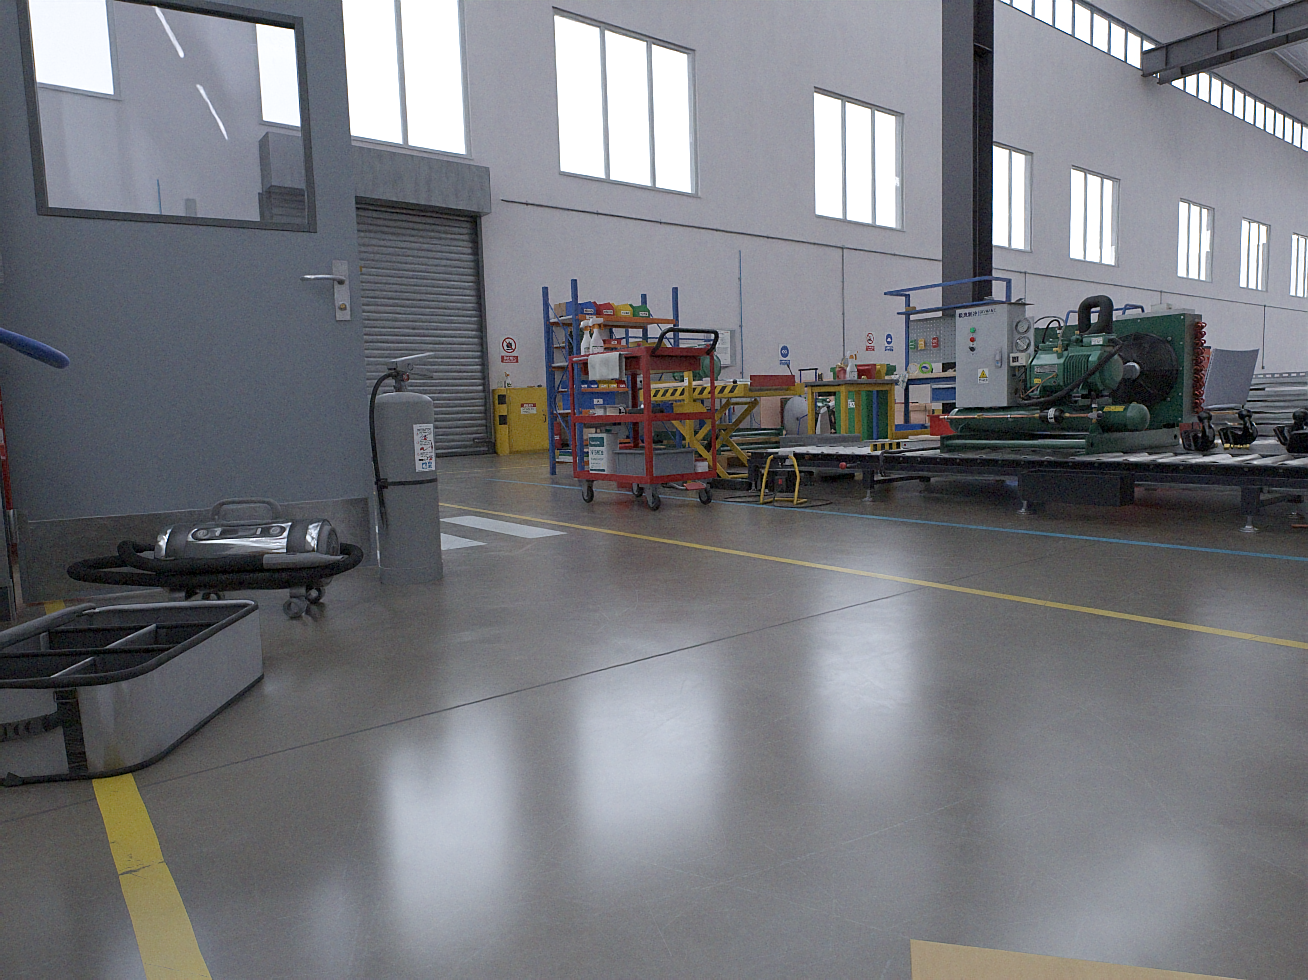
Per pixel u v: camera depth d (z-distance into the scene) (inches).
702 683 65.81
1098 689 61.64
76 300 102.92
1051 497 145.87
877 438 337.65
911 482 224.28
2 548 94.28
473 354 454.26
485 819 44.79
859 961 32.44
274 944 34.65
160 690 54.41
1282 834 40.72
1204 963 31.70
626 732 56.28
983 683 63.74
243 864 41.01
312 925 35.87
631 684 66.12
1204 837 40.67
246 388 112.17
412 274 433.00
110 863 41.50
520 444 457.08
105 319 104.42
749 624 83.21
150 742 53.27
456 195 429.30
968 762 49.93
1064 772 48.20
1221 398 229.65
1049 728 54.67
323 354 116.28
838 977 31.57
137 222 105.27
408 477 107.62
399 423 106.75
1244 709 56.87
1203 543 119.86
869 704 60.07
